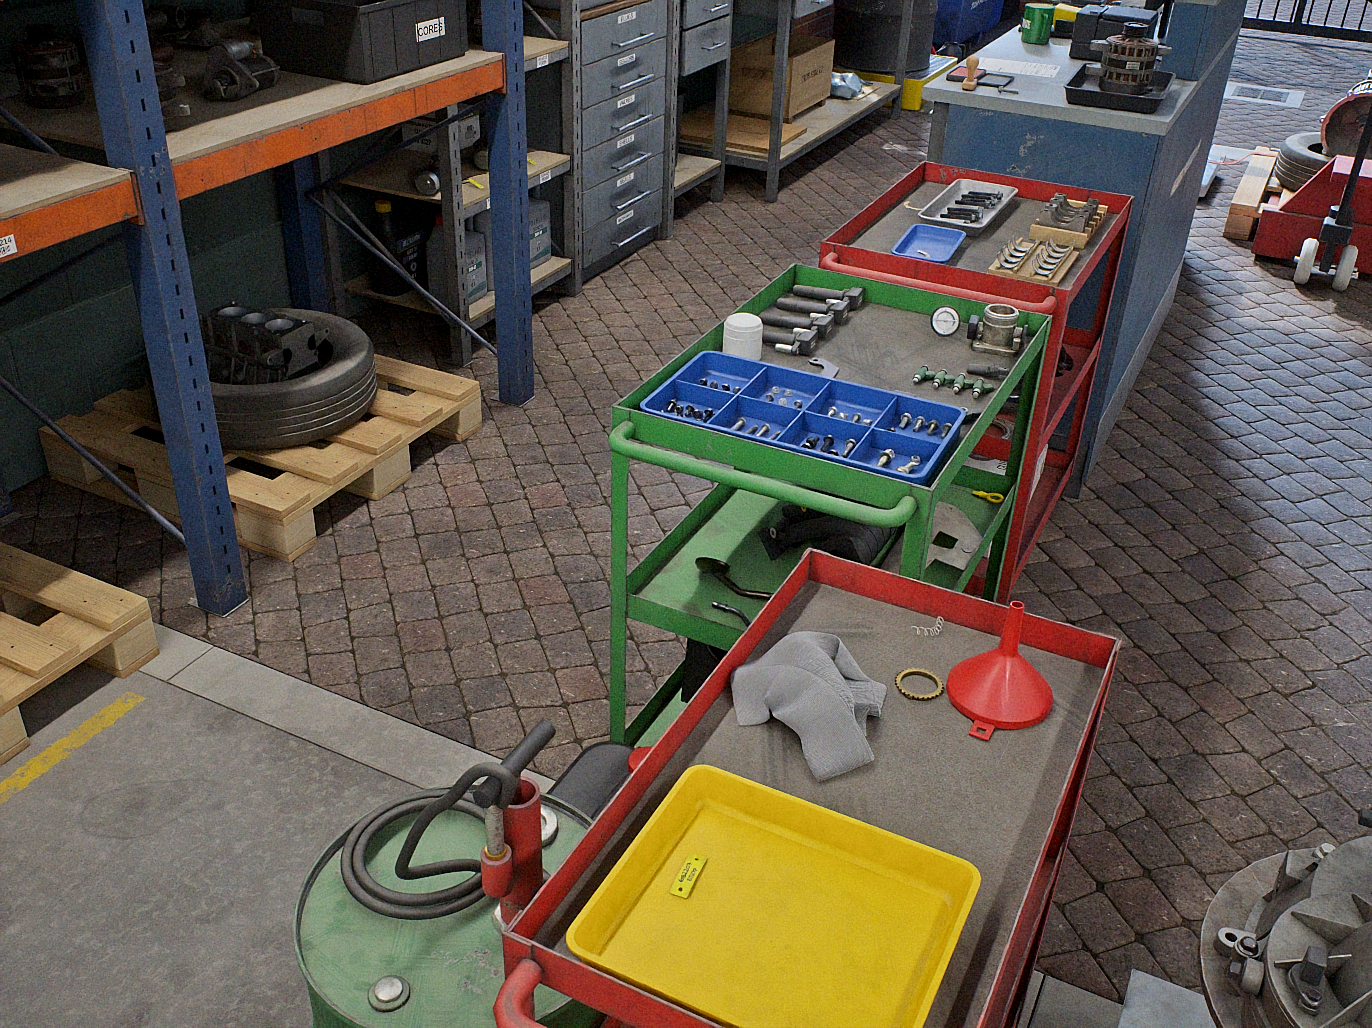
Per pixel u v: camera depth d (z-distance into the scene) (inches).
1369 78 215.04
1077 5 159.72
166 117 98.87
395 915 55.92
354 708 102.26
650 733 93.14
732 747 54.85
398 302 159.63
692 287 182.11
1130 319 129.95
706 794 51.64
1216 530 130.36
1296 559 126.11
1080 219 106.65
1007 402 110.14
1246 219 206.03
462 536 124.40
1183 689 108.32
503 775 49.13
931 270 98.17
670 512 129.55
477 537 124.32
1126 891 88.78
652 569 87.21
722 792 51.32
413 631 111.16
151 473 122.67
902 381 83.85
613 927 46.18
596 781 75.99
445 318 155.21
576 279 176.00
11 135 118.06
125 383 137.68
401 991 53.21
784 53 202.87
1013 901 48.12
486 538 124.22
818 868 48.97
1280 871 49.88
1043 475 127.99
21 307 123.78
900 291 93.78
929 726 56.47
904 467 71.89
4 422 125.47
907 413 78.09
